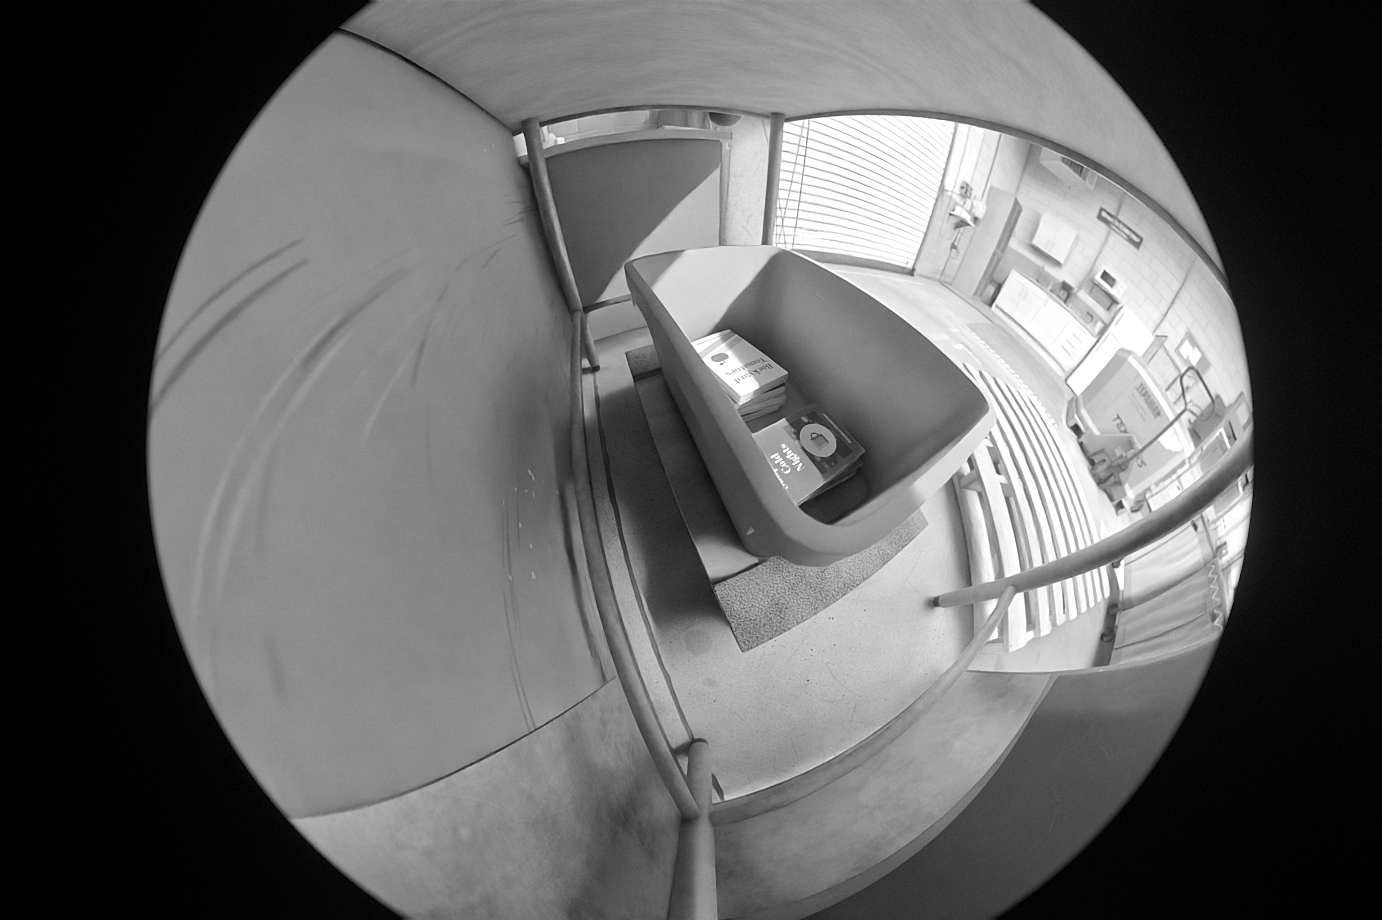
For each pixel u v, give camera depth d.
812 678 0.366
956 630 0.352
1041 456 0.487
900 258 1.838
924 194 1.161
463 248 0.172
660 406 0.611
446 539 0.126
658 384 0.654
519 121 0.179
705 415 0.208
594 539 0.309
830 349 0.489
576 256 0.602
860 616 0.429
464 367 0.192
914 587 0.444
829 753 0.252
